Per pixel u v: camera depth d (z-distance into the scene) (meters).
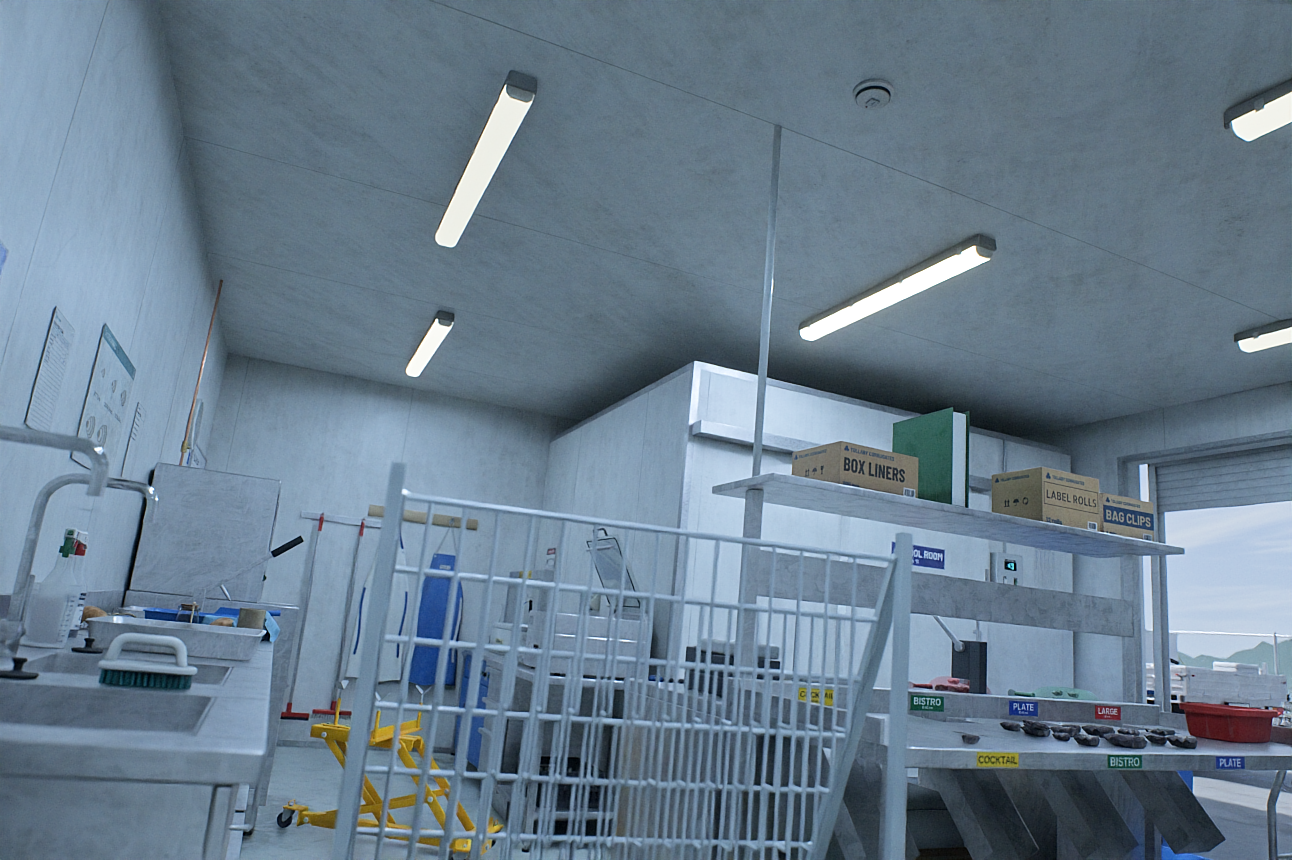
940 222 3.162
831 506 2.558
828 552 1.269
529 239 3.666
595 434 5.784
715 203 3.197
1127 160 2.639
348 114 2.829
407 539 6.236
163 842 0.904
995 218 3.089
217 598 3.703
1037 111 2.452
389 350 5.516
